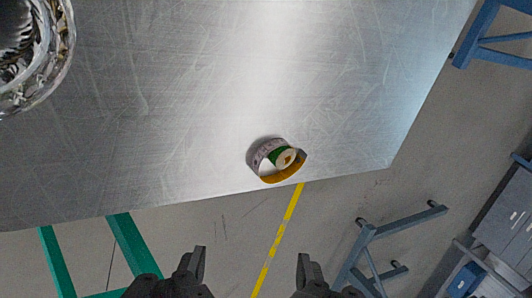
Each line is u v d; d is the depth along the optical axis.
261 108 0.534
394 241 3.628
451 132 3.056
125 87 0.414
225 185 0.578
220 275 2.408
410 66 0.666
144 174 0.488
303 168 0.658
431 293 5.346
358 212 2.938
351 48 0.566
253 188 0.616
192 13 0.410
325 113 0.612
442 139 3.038
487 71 2.841
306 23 0.498
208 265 2.288
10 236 1.508
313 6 0.489
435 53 0.684
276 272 2.759
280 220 2.438
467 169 3.644
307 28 0.503
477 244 5.083
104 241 1.771
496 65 2.866
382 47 0.601
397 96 0.692
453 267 5.236
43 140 0.398
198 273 0.254
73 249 1.702
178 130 0.480
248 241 2.375
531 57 3.106
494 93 3.095
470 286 4.845
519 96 3.388
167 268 2.105
